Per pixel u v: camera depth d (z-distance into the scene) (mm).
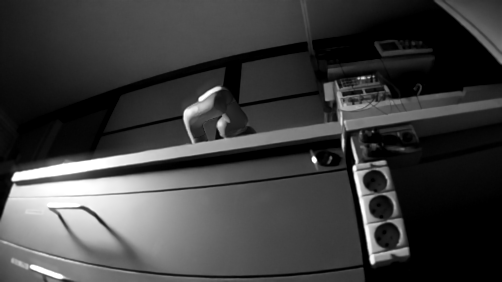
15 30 1782
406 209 696
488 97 1011
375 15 1892
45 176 567
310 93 1745
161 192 448
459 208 742
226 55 2282
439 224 862
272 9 1922
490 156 481
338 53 1541
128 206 445
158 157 489
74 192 508
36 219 487
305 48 2104
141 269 359
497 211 824
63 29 1910
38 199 531
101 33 2012
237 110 1012
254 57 2195
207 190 427
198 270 342
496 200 734
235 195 408
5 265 414
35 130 2817
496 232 745
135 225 415
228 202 403
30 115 2823
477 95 1011
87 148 3420
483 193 659
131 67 2348
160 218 413
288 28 2057
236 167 442
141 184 471
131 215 431
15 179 611
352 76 1354
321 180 387
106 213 447
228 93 977
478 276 760
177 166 477
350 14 1912
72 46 2078
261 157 442
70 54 2148
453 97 988
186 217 404
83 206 428
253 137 459
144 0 1811
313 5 1877
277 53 2150
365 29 2011
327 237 330
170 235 389
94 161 537
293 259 323
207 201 414
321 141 431
